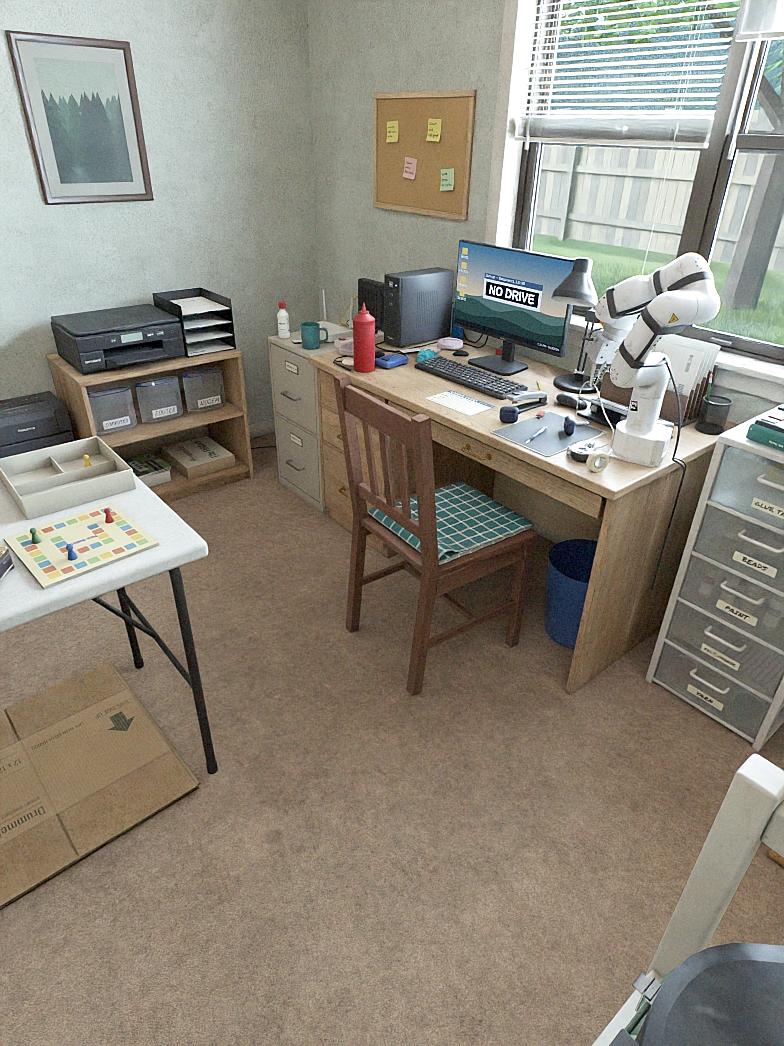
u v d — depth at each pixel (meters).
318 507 2.996
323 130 3.124
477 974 1.366
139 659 2.096
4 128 2.431
